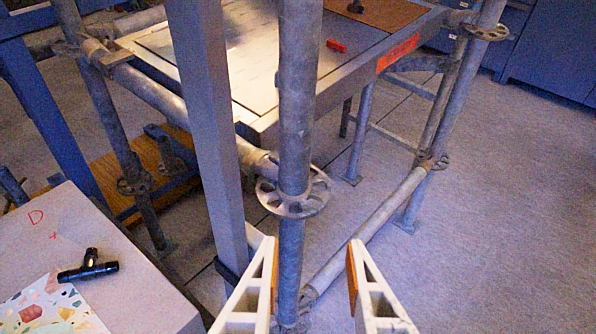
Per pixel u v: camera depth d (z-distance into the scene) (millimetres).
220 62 339
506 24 2300
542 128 2213
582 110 2352
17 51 910
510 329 1379
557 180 1918
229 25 947
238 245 538
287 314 910
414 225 1684
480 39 1024
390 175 1905
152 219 1411
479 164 1982
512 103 2381
